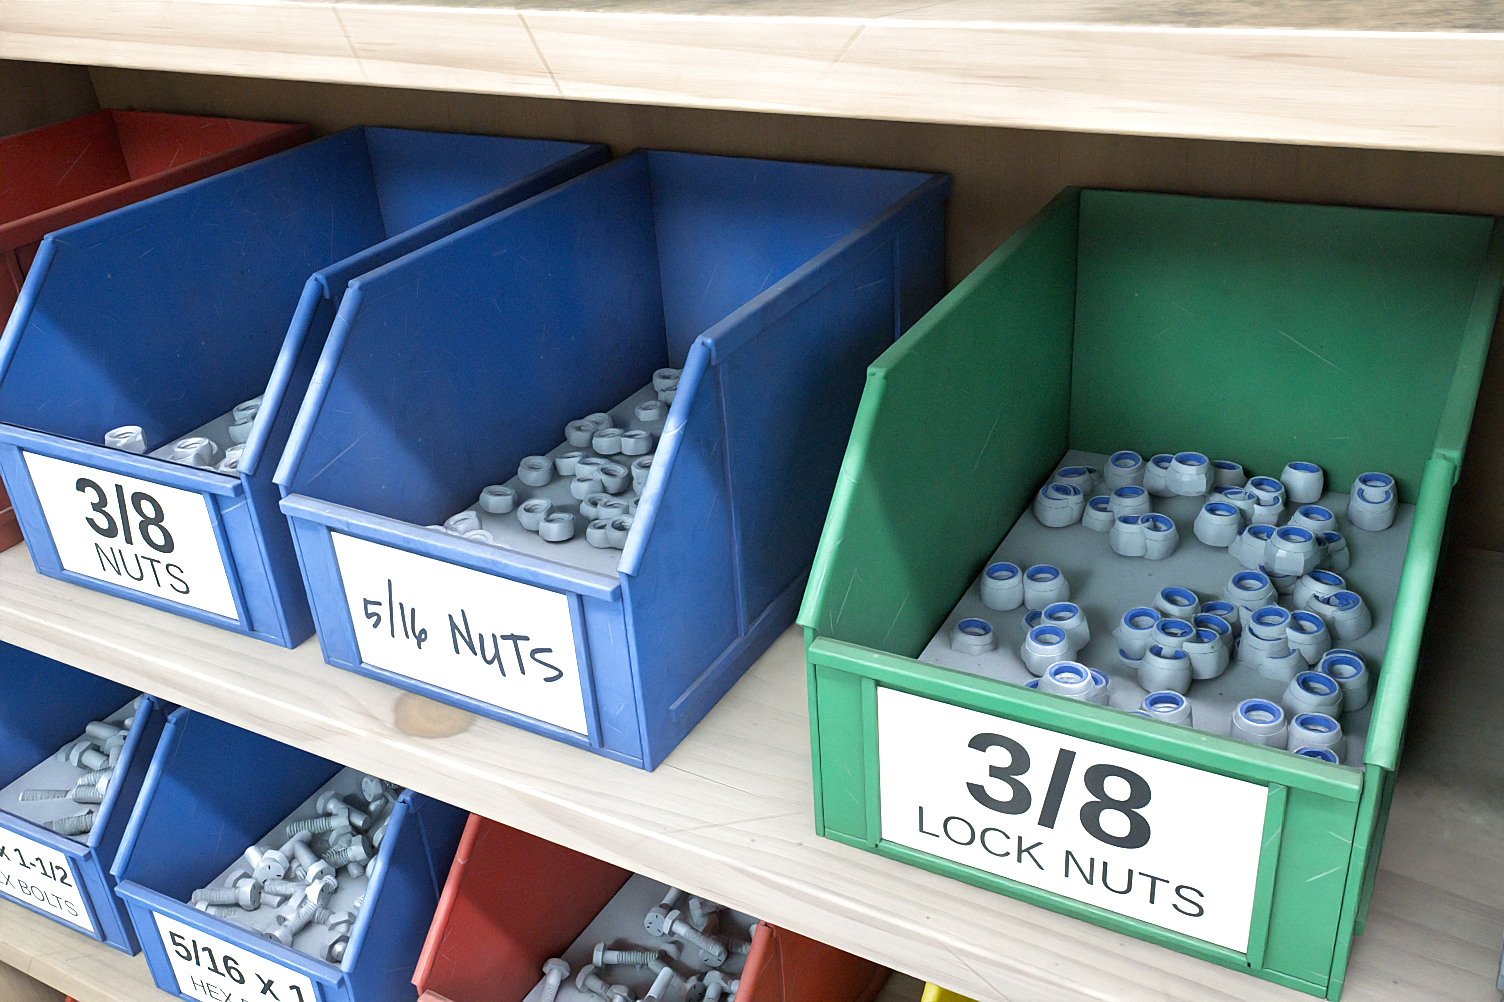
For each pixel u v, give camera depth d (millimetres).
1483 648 459
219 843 692
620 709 425
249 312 636
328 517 450
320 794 742
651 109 606
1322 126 231
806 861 393
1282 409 512
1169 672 410
